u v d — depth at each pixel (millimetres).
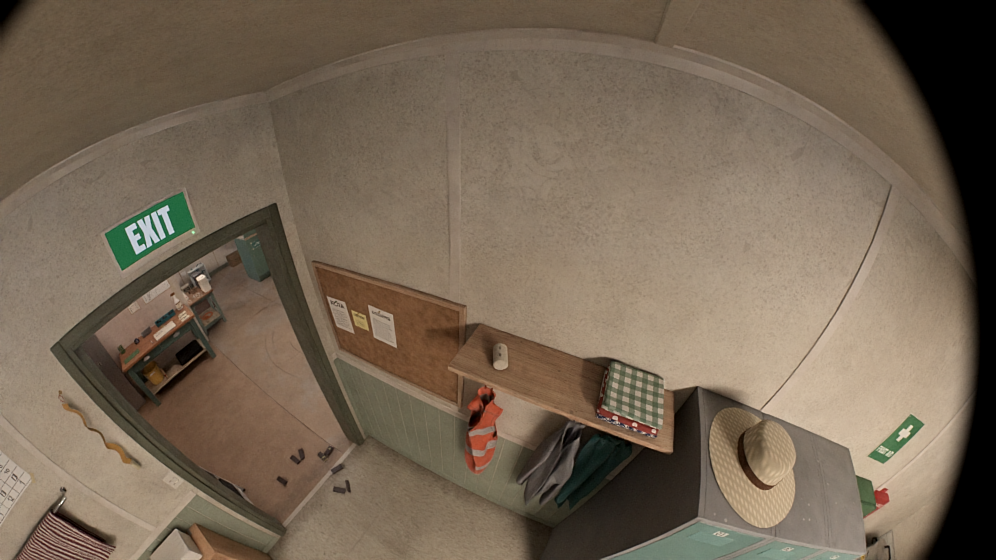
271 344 3597
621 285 716
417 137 761
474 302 1038
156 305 2811
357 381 1986
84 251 511
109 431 693
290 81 764
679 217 530
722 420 608
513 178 706
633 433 696
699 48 250
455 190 808
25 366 348
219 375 3168
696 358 686
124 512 727
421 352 1355
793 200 320
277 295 4512
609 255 690
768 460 403
